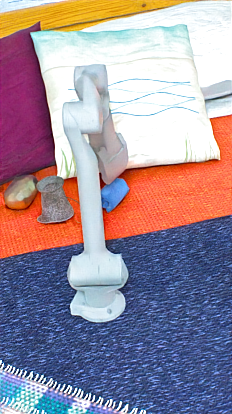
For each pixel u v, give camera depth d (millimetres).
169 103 2312
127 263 2013
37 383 1720
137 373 1732
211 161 2362
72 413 1651
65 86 2255
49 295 1944
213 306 1873
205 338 1796
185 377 1713
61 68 2270
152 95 2303
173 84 2337
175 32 2419
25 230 2163
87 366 1758
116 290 1920
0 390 1714
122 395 1688
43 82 2326
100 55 2307
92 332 1837
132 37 2365
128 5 2849
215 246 2039
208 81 2516
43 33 2317
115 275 1809
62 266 2020
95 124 1659
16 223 2190
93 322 1862
